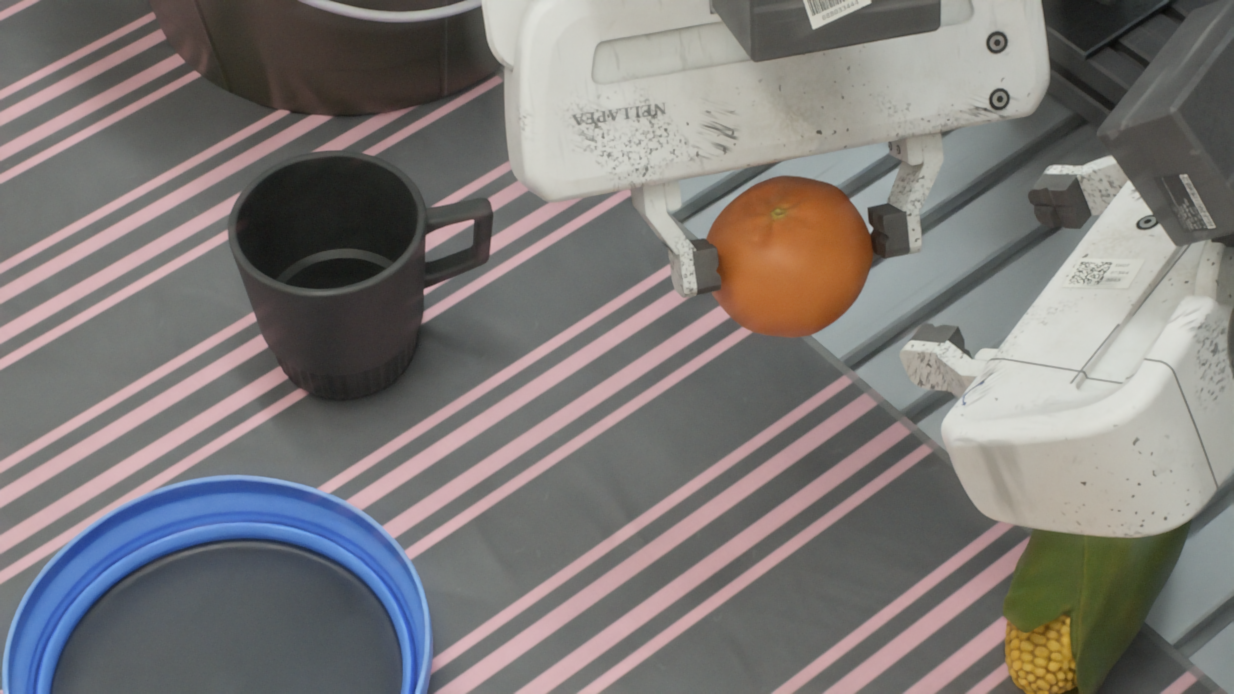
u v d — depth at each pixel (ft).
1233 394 2.349
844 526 3.448
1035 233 3.845
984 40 2.766
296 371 3.547
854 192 3.935
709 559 3.412
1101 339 2.389
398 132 3.972
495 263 3.781
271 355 3.661
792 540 3.432
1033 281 3.754
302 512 3.395
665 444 3.546
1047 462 2.306
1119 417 2.245
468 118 3.992
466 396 3.607
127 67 4.076
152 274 3.770
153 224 3.840
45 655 3.264
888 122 2.763
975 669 3.291
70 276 3.768
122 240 3.818
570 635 3.330
